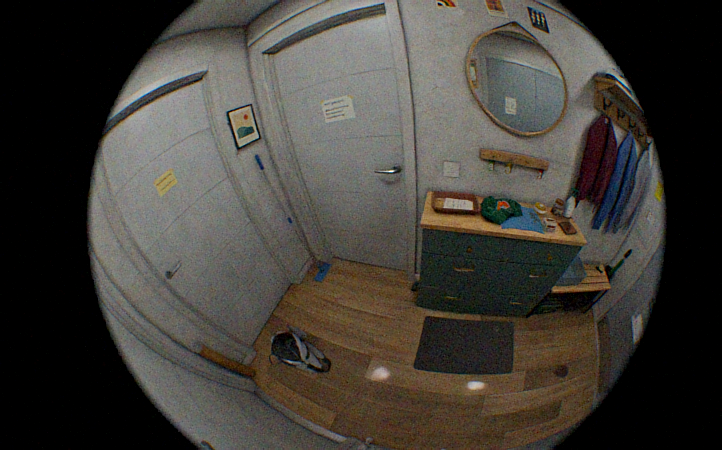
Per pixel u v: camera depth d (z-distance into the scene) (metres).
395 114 0.902
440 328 1.234
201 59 0.392
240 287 1.146
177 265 0.644
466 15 0.357
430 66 0.618
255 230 1.292
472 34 0.427
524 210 0.807
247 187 1.084
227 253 1.043
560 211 0.688
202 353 0.573
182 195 0.669
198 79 0.493
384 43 0.637
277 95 0.955
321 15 0.489
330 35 0.643
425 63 0.615
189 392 0.217
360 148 1.104
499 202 0.841
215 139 0.811
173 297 0.534
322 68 0.805
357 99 0.900
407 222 1.238
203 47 0.340
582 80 0.257
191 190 0.729
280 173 1.347
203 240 0.848
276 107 0.997
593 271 0.746
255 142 1.081
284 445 0.299
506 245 0.753
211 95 0.610
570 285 0.776
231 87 0.725
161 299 0.451
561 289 0.789
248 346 1.102
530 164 0.713
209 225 0.891
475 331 1.144
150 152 0.378
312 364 1.004
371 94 0.861
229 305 1.025
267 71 0.801
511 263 0.806
